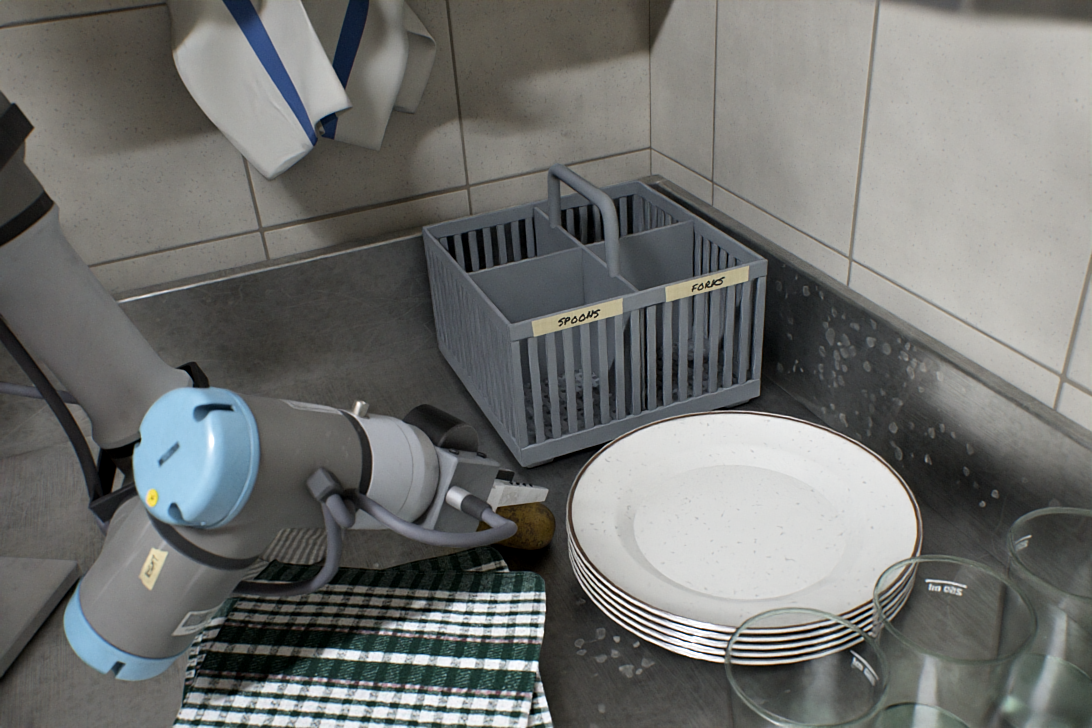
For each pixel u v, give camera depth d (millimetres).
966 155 615
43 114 785
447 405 881
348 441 486
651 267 866
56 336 507
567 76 936
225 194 868
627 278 862
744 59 812
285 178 881
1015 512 633
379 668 568
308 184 892
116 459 549
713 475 716
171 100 816
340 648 583
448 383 914
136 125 815
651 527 672
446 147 924
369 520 513
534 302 838
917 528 622
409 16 818
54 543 756
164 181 844
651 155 1011
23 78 768
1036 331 600
